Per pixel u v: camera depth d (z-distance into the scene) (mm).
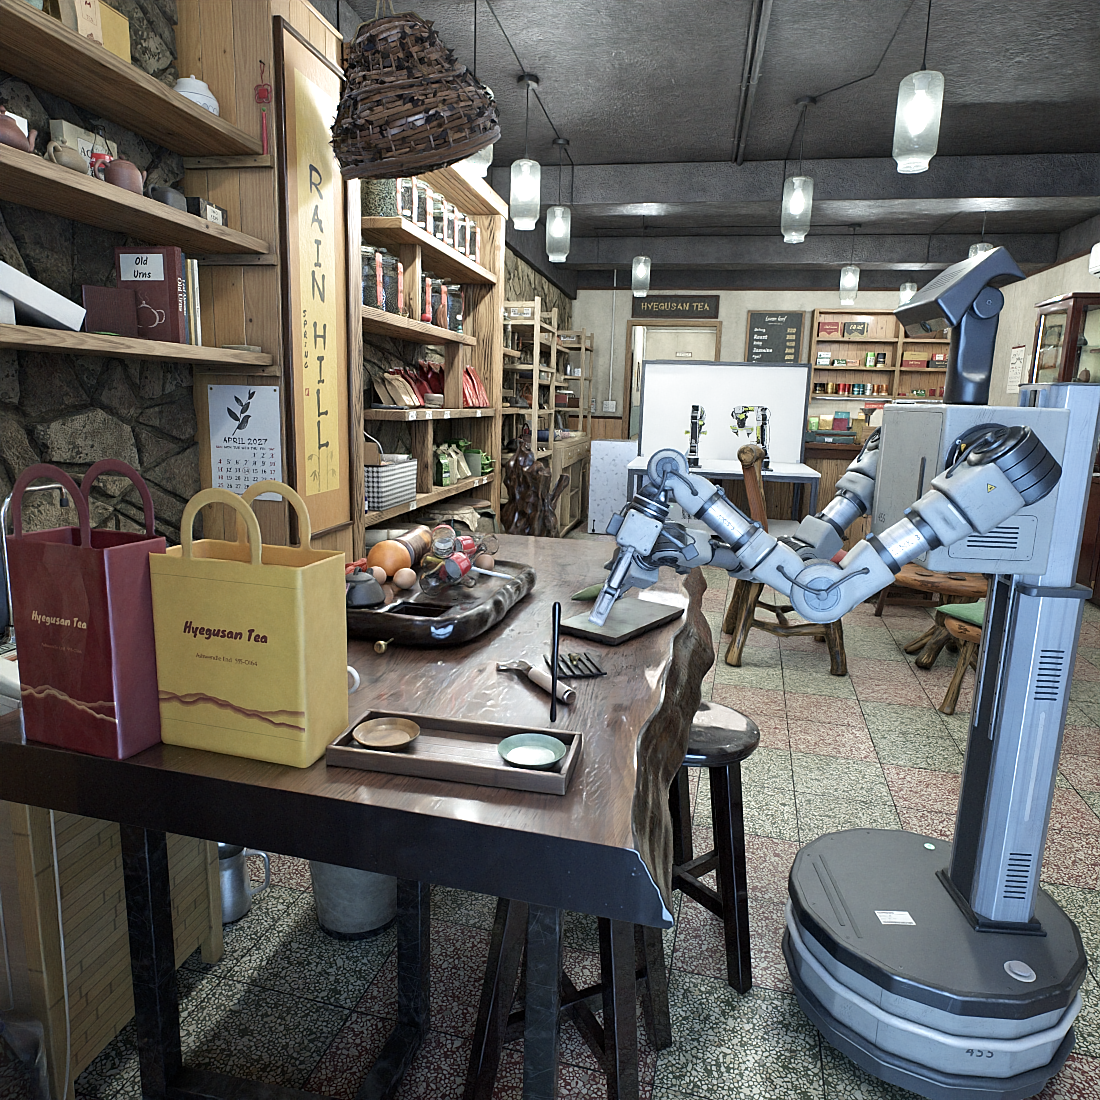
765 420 5727
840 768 2610
